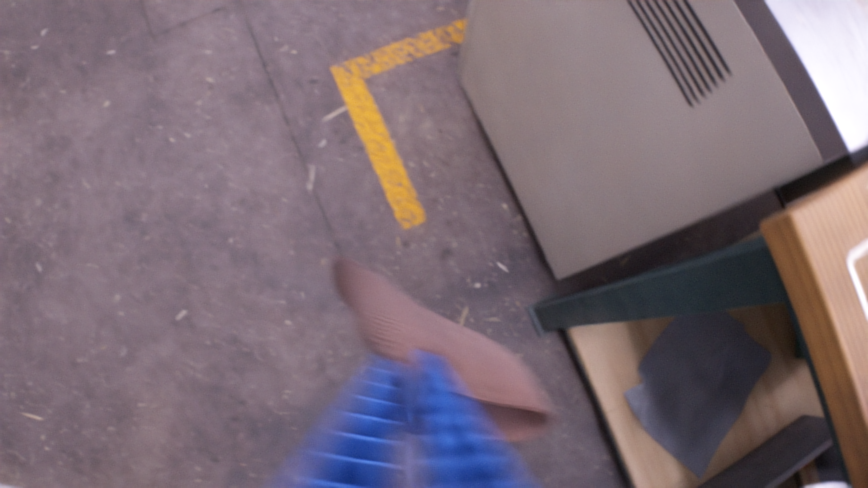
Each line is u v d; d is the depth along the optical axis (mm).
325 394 1148
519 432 186
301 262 1196
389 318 189
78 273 1181
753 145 414
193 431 1127
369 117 1256
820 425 873
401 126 1254
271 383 1150
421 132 1253
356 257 1200
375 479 105
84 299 1171
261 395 1145
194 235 1202
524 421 191
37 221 1200
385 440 114
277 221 1211
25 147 1233
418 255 1204
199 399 1139
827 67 322
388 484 97
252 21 1298
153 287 1179
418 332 176
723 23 385
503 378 187
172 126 1246
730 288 448
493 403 177
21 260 1182
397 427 141
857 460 297
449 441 114
